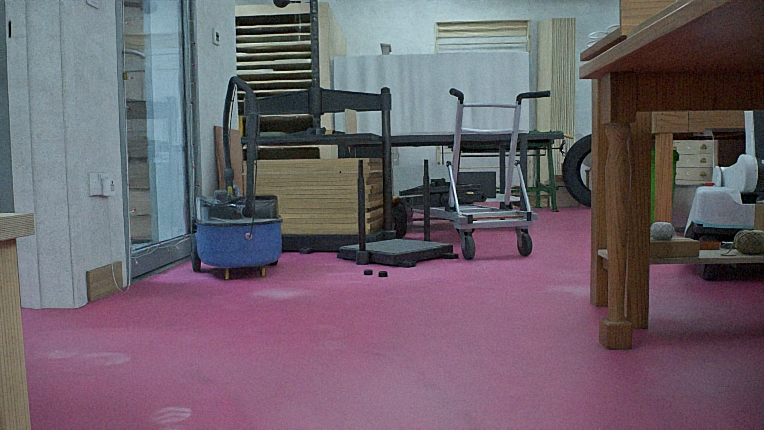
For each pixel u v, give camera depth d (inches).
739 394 48.13
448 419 45.38
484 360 59.15
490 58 168.73
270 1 323.73
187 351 63.75
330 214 137.84
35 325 75.10
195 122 136.60
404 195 158.80
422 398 49.70
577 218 212.39
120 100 99.49
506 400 48.81
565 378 53.47
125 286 100.80
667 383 51.32
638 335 66.19
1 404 34.69
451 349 63.01
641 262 67.95
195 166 137.87
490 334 68.30
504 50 318.86
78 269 85.16
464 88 169.24
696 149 209.68
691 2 37.90
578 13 315.17
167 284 102.16
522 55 168.19
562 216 221.80
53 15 81.55
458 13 318.70
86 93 88.93
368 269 109.02
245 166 140.60
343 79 171.10
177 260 126.87
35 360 60.79
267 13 252.30
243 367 58.35
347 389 52.09
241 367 58.35
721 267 107.37
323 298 89.21
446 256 125.27
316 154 327.68
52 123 82.74
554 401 48.28
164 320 77.27
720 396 47.91
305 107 146.47
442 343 65.24
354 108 144.51
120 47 99.47
